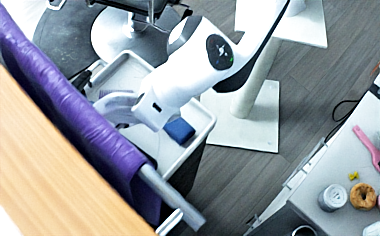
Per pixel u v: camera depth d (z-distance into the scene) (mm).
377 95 1231
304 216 1047
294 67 2319
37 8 2383
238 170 1993
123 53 1252
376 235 948
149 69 1240
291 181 1704
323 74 2317
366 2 2674
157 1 1736
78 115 503
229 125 2090
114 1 1782
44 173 381
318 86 2272
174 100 716
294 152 2063
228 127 2084
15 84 426
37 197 369
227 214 1884
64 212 365
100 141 491
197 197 1912
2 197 365
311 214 1036
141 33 2270
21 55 539
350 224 1028
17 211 360
